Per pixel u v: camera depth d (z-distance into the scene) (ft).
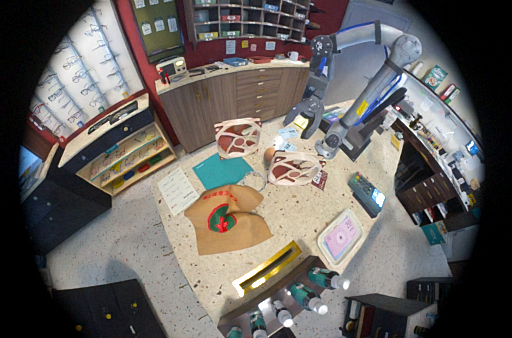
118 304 1.422
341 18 3.418
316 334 2.215
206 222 0.963
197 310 2.559
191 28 1.995
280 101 5.527
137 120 2.704
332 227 1.163
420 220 3.655
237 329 0.550
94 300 0.981
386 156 1.838
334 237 1.108
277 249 1.071
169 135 4.793
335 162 1.610
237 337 0.468
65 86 1.004
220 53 3.355
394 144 2.107
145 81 2.696
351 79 5.474
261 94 4.680
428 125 2.872
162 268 3.049
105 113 2.436
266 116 5.883
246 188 1.177
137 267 2.886
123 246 3.116
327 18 3.330
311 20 3.304
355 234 1.118
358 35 0.537
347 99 6.437
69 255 2.210
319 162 1.007
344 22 3.541
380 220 4.174
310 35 3.997
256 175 1.430
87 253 2.568
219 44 3.066
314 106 1.033
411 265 2.974
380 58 3.451
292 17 2.561
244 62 3.289
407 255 3.249
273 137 1.734
